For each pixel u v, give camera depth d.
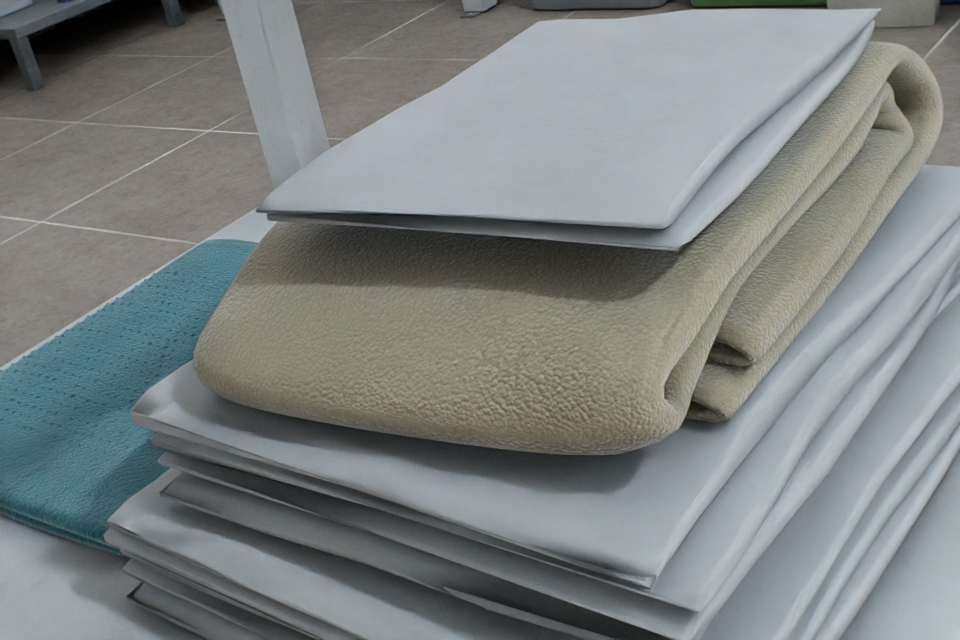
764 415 0.468
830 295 0.535
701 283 0.442
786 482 0.465
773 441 0.471
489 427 0.452
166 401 0.557
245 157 1.794
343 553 0.505
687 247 0.458
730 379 0.464
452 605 0.483
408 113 0.592
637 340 0.429
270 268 0.546
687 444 0.456
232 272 0.903
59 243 1.633
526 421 0.443
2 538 0.675
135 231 1.618
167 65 2.359
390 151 0.543
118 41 2.621
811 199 0.527
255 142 1.846
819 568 0.467
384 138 0.560
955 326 0.581
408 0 2.441
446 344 0.472
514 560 0.458
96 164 1.902
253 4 0.979
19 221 1.741
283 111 1.017
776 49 0.558
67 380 0.805
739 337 0.462
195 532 0.555
